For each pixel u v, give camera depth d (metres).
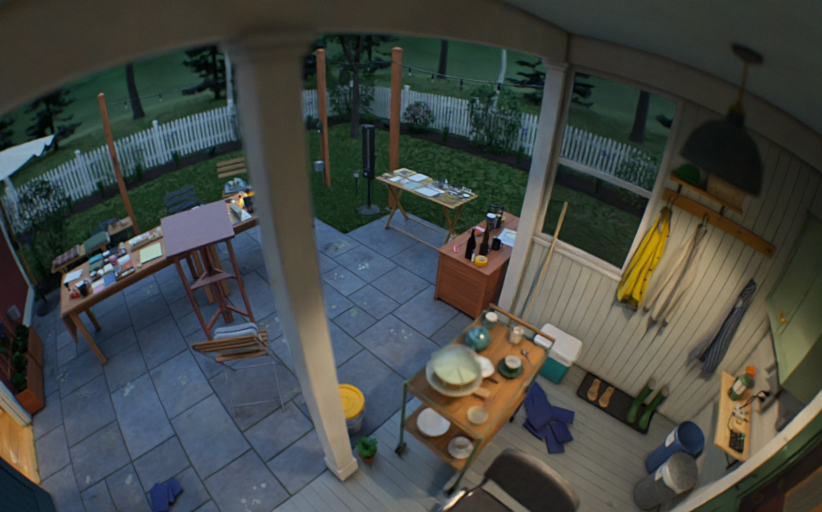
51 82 0.295
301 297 1.019
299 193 0.849
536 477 1.275
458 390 1.494
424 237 4.341
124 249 2.640
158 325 2.886
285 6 0.560
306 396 1.416
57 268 2.820
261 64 0.605
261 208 0.855
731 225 1.396
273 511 1.696
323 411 1.399
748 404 1.201
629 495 1.707
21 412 1.550
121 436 1.882
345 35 6.123
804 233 0.898
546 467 1.270
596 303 2.363
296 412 2.320
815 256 0.746
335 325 3.064
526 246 2.555
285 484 1.860
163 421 2.081
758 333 1.418
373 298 3.380
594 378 2.586
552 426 2.232
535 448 2.113
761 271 1.318
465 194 3.725
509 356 1.709
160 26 0.404
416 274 3.717
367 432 2.230
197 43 0.505
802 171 0.900
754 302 1.404
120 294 3.201
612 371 2.463
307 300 1.044
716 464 1.232
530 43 1.323
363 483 1.919
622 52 1.429
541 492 1.266
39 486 1.151
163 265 2.619
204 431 2.086
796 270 0.928
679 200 1.612
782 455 0.647
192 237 2.240
